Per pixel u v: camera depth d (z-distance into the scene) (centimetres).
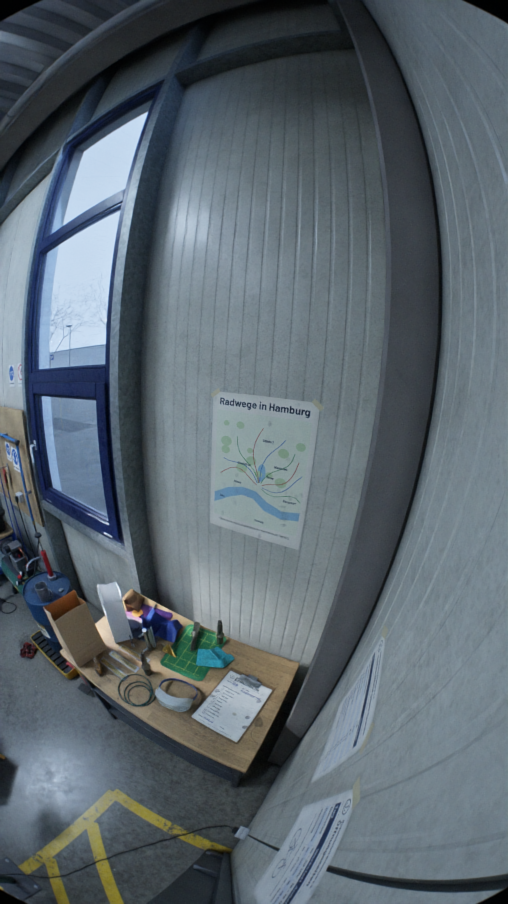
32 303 139.1
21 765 60.7
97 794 64.6
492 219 13.1
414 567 34.4
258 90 59.3
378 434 47.3
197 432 119.9
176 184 92.2
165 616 134.1
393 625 34.8
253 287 94.0
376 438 47.6
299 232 81.4
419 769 8.7
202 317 105.5
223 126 73.8
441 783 5.8
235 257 93.2
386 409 45.6
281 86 55.0
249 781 93.0
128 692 86.6
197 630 124.2
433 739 9.8
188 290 104.7
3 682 114.7
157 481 137.2
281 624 128.8
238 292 96.8
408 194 32.1
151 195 94.3
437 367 40.6
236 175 81.6
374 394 87.4
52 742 88.4
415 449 45.0
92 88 70.3
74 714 115.9
